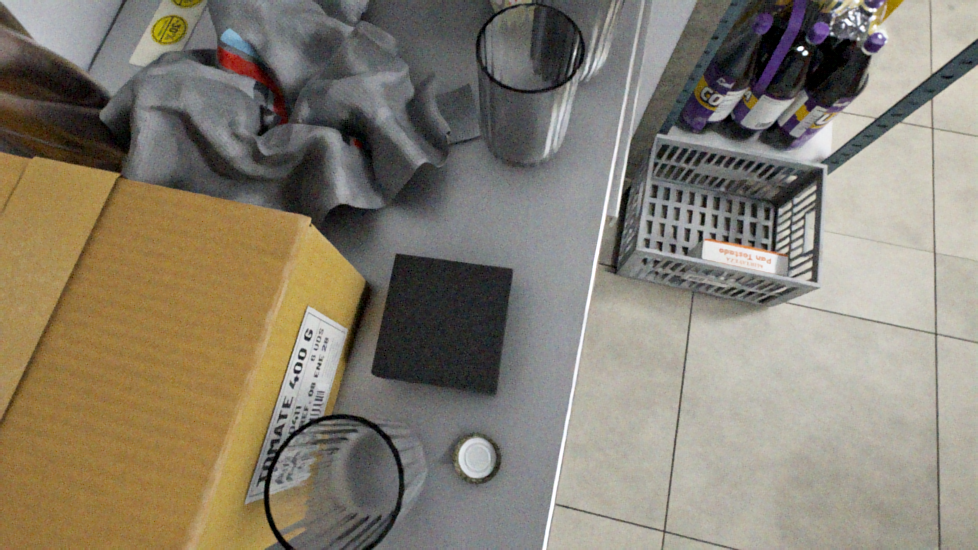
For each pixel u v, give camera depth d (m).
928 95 0.919
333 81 0.340
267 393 0.239
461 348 0.315
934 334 1.234
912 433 1.169
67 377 0.223
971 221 1.313
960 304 1.252
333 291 0.297
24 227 0.242
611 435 1.181
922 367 1.211
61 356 0.226
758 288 1.162
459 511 0.317
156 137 0.311
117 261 0.238
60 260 0.237
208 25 0.428
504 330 0.318
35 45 0.297
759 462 1.158
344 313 0.325
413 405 0.336
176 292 0.233
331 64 0.352
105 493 0.208
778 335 1.239
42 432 0.216
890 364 1.215
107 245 0.241
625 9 0.424
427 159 0.340
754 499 1.137
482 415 0.333
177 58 0.387
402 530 0.315
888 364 1.215
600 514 1.135
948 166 1.359
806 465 1.154
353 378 0.342
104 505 0.207
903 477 1.143
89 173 0.250
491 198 0.378
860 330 1.239
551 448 0.327
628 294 1.276
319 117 0.342
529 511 0.316
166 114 0.314
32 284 0.234
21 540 0.204
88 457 0.212
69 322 0.230
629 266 1.199
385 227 0.373
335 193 0.323
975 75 1.437
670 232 1.308
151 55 0.420
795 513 1.127
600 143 0.389
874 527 1.116
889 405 1.188
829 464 1.154
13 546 0.204
